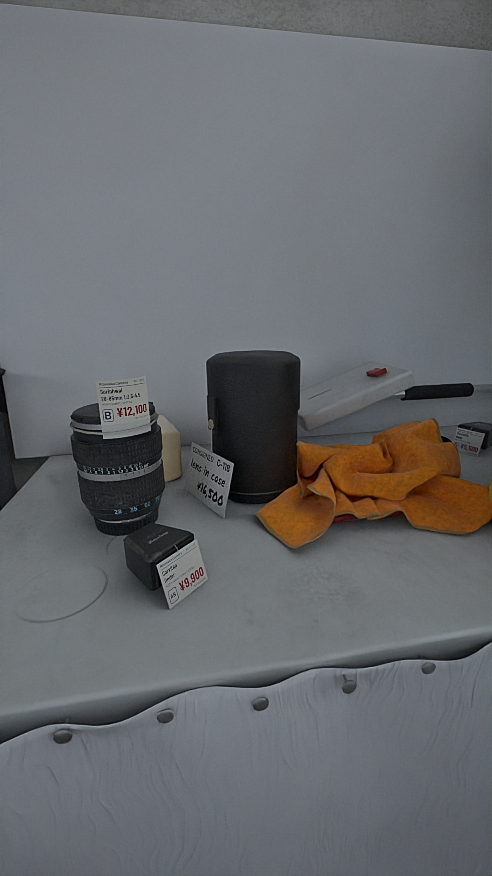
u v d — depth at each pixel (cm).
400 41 53.2
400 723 24.4
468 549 31.6
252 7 49.4
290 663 21.7
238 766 21.4
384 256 58.2
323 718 22.8
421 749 25.3
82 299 52.4
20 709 19.5
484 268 61.3
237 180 52.8
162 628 24.3
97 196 50.3
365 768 25.4
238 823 22.4
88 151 49.2
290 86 51.6
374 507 35.4
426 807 28.8
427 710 23.9
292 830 23.5
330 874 27.3
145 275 53.1
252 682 21.5
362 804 26.2
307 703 22.2
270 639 23.2
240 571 29.5
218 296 55.3
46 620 25.1
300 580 28.3
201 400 57.8
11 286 50.7
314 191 54.7
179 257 53.4
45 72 46.9
